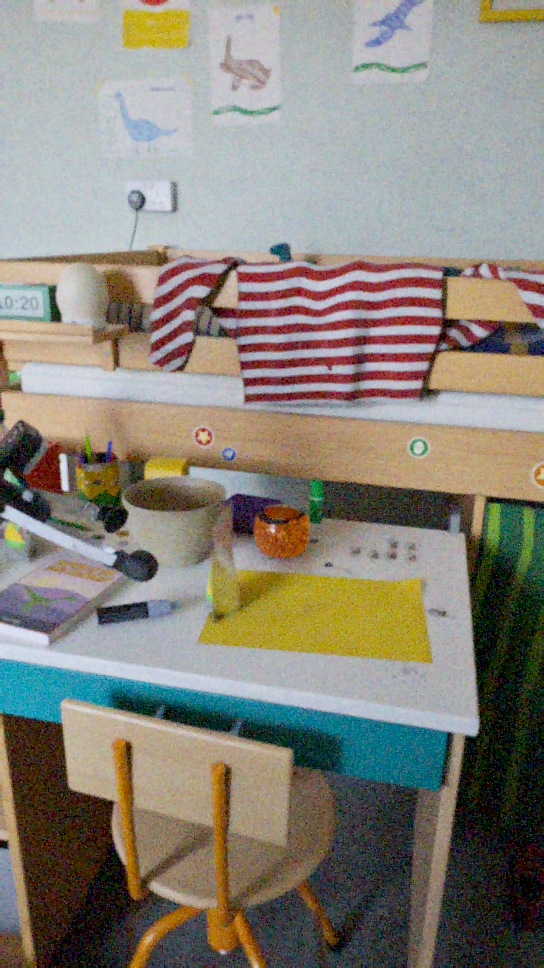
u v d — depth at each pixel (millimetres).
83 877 1265
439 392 1247
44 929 1135
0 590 1008
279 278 1178
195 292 1203
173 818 994
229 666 846
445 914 1329
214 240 2176
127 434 1358
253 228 2138
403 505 2328
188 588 1025
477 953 1258
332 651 879
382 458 1260
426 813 1081
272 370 1236
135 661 852
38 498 779
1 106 2185
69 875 1207
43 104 2154
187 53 2016
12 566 1078
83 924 1294
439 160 1963
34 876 1084
